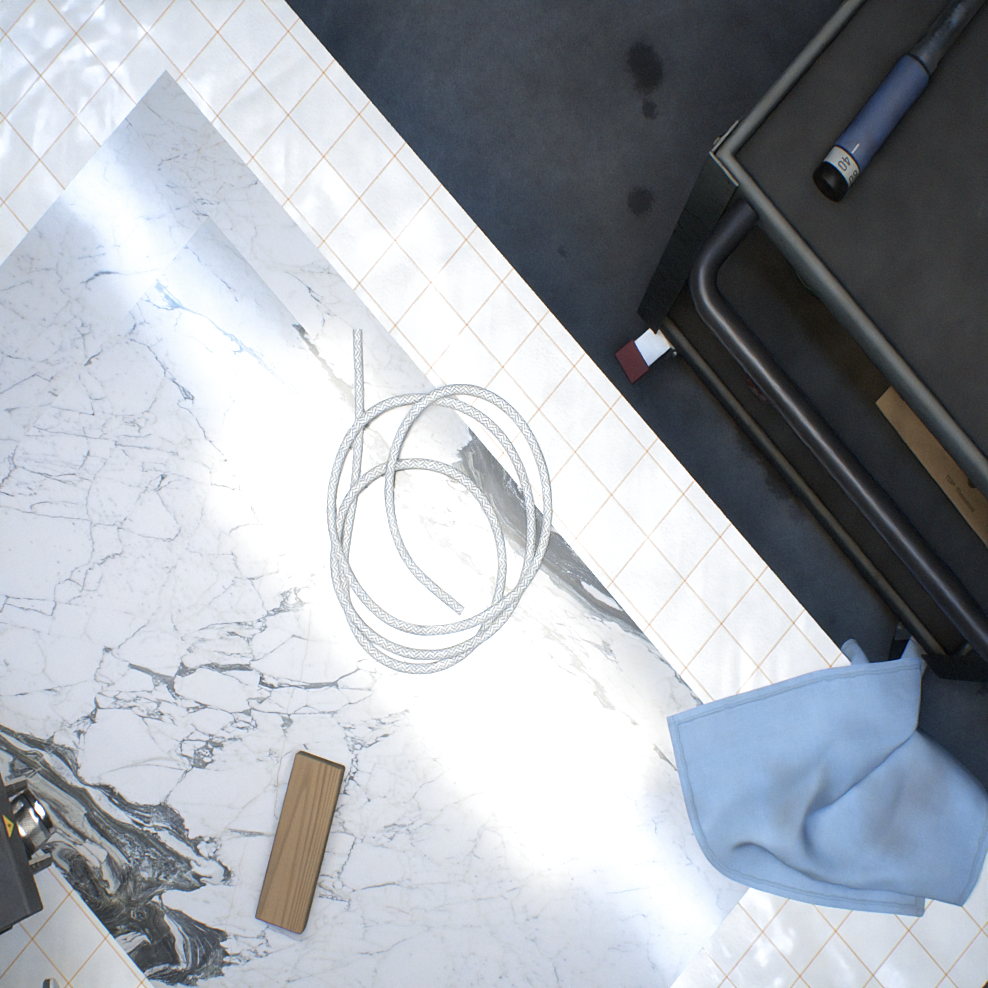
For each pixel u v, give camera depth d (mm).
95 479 1518
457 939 1492
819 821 1494
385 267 1531
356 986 1490
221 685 1506
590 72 2268
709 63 2269
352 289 1529
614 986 1490
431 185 1535
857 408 1768
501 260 1531
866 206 1426
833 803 1492
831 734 1488
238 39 1544
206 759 1502
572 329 2247
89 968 1493
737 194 1436
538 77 2268
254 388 1522
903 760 1501
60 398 1522
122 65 1542
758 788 1488
